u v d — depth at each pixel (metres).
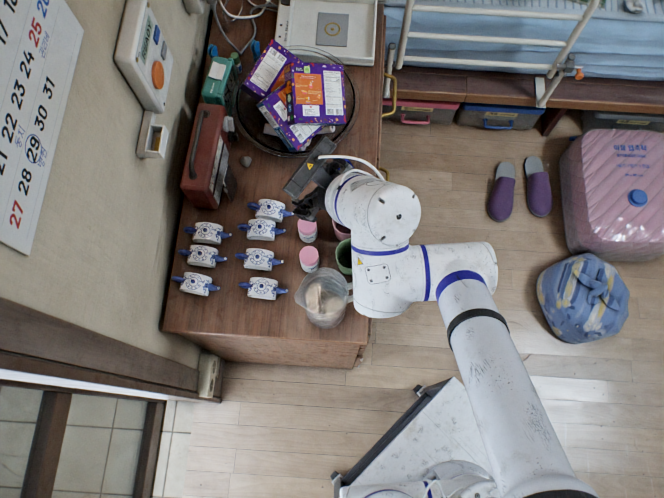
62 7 0.733
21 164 0.664
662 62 1.823
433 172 2.128
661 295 1.993
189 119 1.343
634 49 1.765
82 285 0.849
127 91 0.969
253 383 1.884
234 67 1.299
